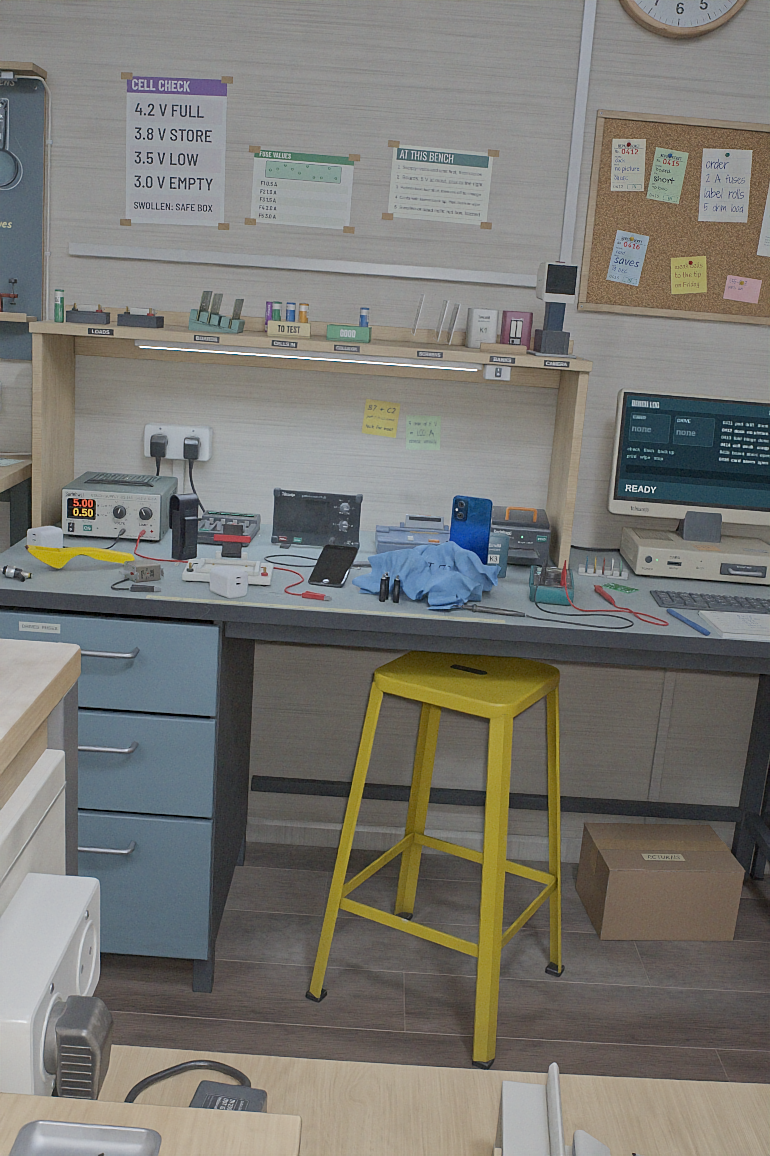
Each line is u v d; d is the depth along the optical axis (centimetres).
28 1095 52.8
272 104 238.3
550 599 206.0
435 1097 81.3
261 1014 210.9
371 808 276.0
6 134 238.2
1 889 62.4
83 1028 57.0
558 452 243.4
